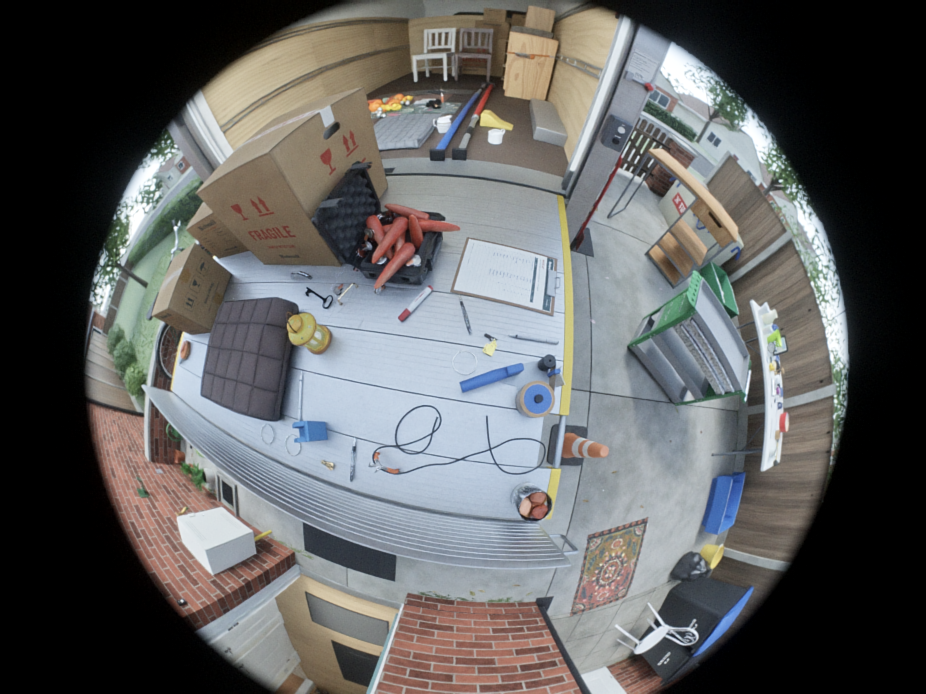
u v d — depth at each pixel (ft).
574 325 5.440
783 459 2.071
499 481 1.965
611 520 4.358
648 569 3.856
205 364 1.722
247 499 4.099
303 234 1.832
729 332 3.030
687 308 3.091
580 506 4.472
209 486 3.974
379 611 3.607
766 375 2.831
